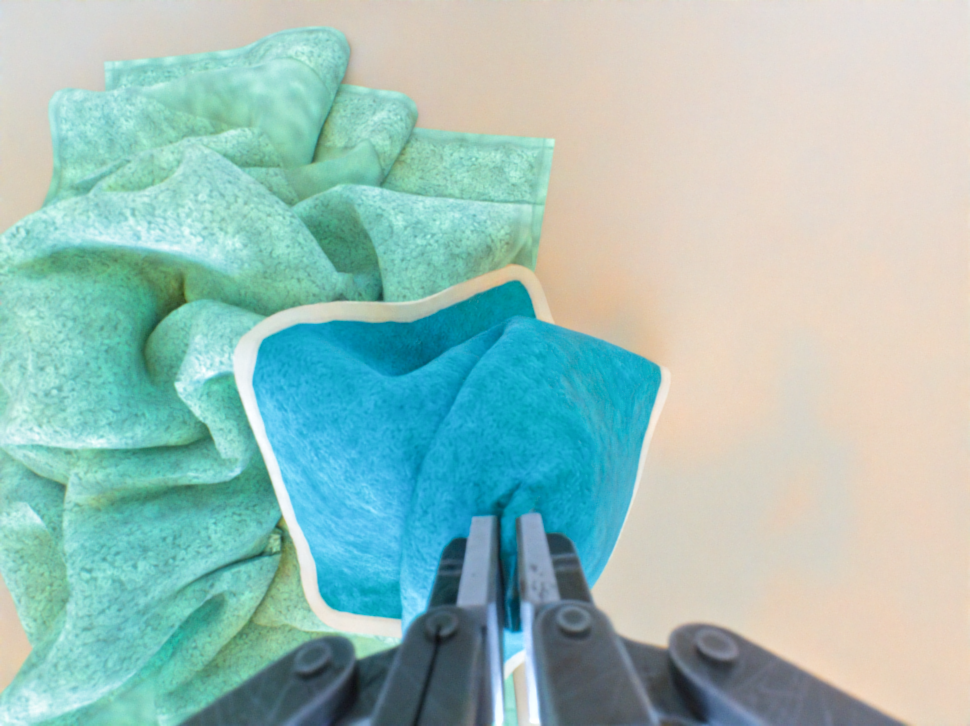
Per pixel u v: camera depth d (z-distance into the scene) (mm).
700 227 186
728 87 187
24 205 211
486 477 109
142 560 131
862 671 174
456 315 168
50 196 205
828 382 180
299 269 142
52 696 122
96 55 211
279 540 176
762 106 186
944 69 181
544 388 126
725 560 180
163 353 158
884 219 181
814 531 178
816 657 176
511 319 161
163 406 146
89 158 199
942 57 181
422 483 108
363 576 162
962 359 176
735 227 185
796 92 185
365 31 201
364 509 127
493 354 131
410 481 114
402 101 178
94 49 211
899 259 179
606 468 129
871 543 176
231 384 151
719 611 180
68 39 213
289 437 125
